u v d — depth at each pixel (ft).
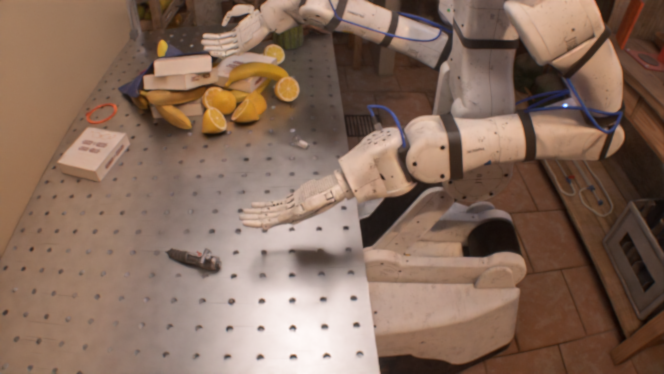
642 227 4.057
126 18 4.379
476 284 3.562
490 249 3.598
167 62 2.897
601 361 4.133
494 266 3.480
